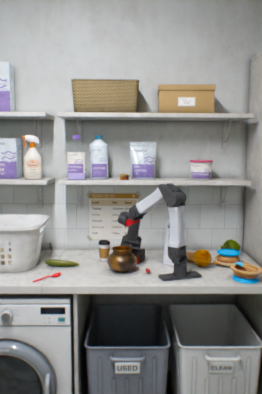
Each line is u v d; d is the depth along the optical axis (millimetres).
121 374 1833
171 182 2056
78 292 1716
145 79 2228
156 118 2107
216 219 2329
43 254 2219
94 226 2322
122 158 2282
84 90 2012
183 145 2278
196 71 2226
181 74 2227
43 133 2257
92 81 2005
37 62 2207
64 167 2284
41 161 2113
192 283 1752
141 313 2308
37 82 2221
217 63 2222
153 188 2300
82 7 2174
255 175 2121
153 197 1867
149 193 2304
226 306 2312
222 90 2241
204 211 2322
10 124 2248
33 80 2219
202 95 2023
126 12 2180
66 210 2309
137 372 1827
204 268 1974
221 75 2231
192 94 2025
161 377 1838
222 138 2276
